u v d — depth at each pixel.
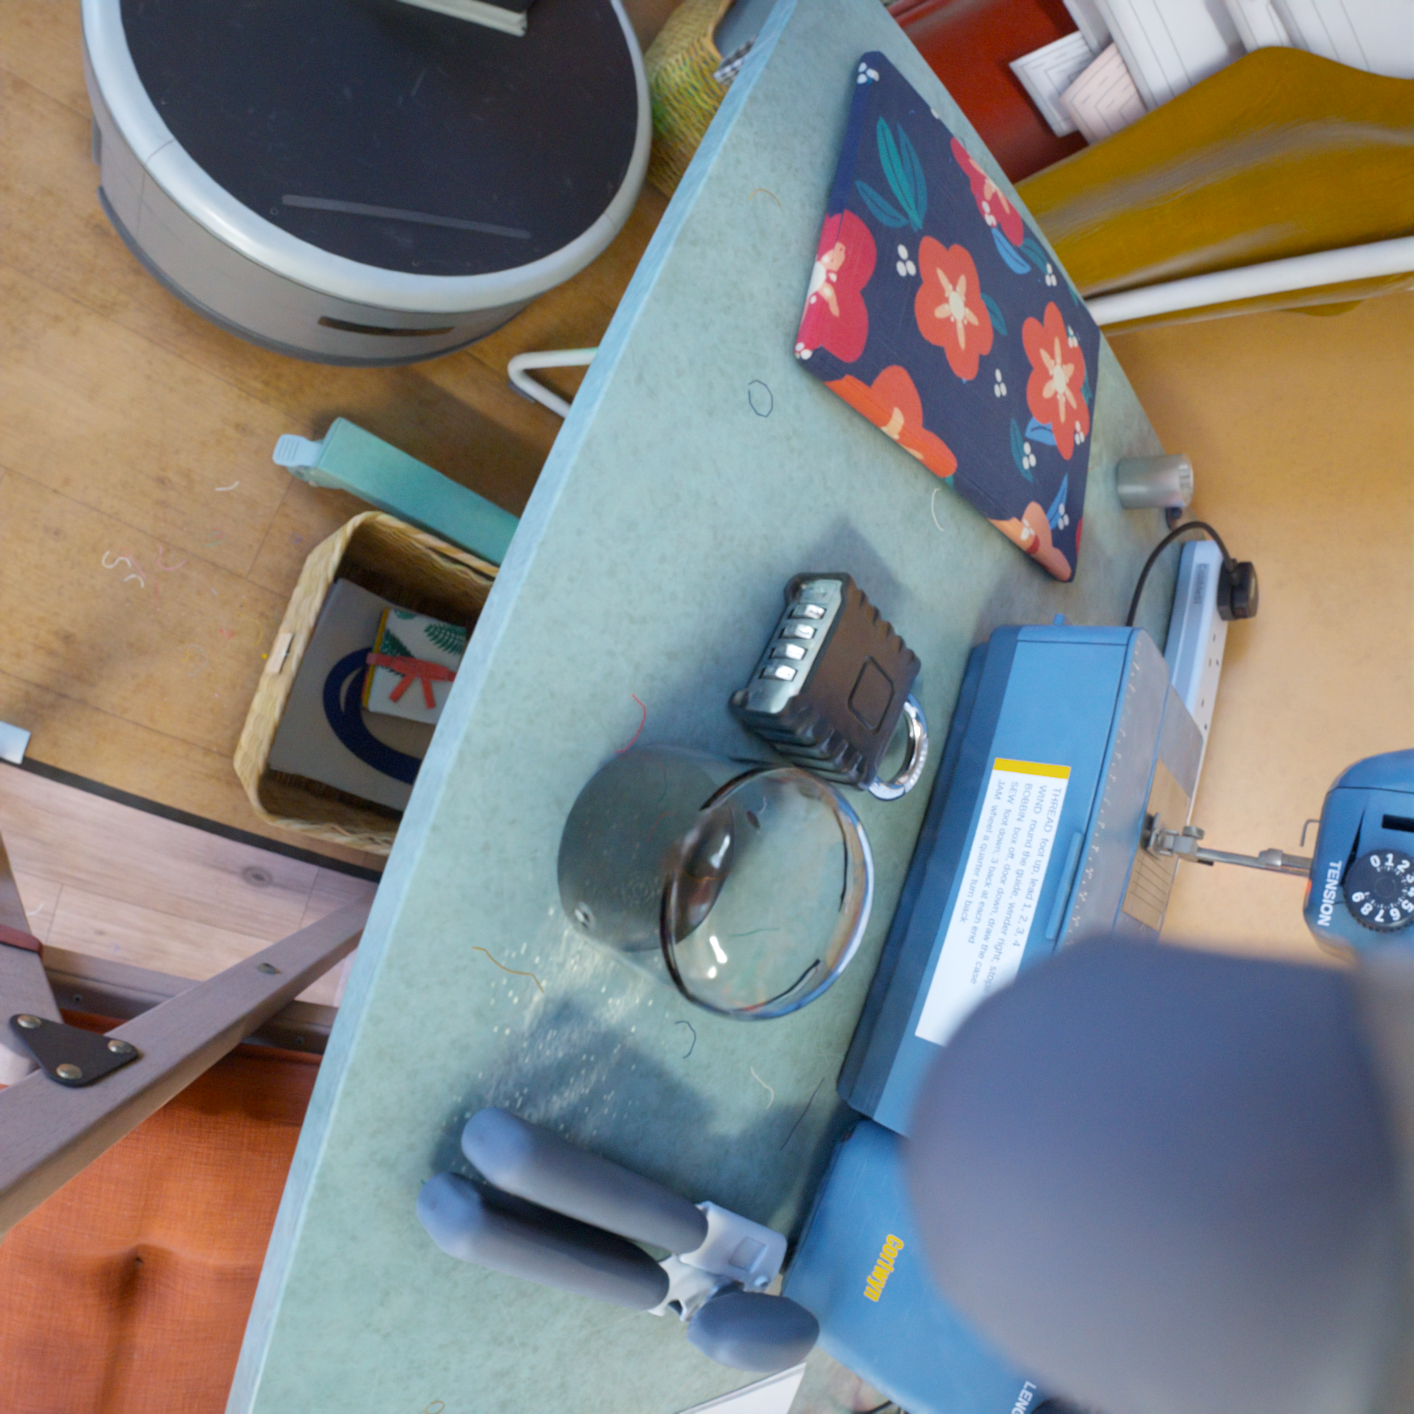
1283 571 0.604
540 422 1.021
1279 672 0.583
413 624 0.843
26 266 0.613
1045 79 0.548
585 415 0.238
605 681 0.247
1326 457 0.597
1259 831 0.557
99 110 0.486
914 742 0.327
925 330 0.322
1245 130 0.431
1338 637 0.552
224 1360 0.341
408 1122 0.215
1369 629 0.533
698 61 0.836
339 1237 0.202
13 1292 0.276
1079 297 0.447
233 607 0.803
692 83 0.875
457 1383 0.230
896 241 0.304
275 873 0.857
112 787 0.735
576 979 0.250
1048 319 0.395
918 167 0.311
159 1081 0.283
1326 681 0.550
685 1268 0.271
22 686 0.668
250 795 0.654
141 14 0.451
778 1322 0.255
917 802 0.362
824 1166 0.349
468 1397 0.233
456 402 0.944
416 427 0.915
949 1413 0.241
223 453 0.776
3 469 0.633
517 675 0.228
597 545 0.241
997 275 0.360
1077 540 0.431
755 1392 0.338
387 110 0.596
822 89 0.286
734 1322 0.246
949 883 0.332
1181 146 0.466
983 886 0.319
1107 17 0.441
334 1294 0.201
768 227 0.273
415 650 0.847
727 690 0.280
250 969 0.461
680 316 0.252
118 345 0.687
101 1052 0.275
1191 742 0.374
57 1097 0.232
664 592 0.259
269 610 0.829
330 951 0.576
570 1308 0.259
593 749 0.247
